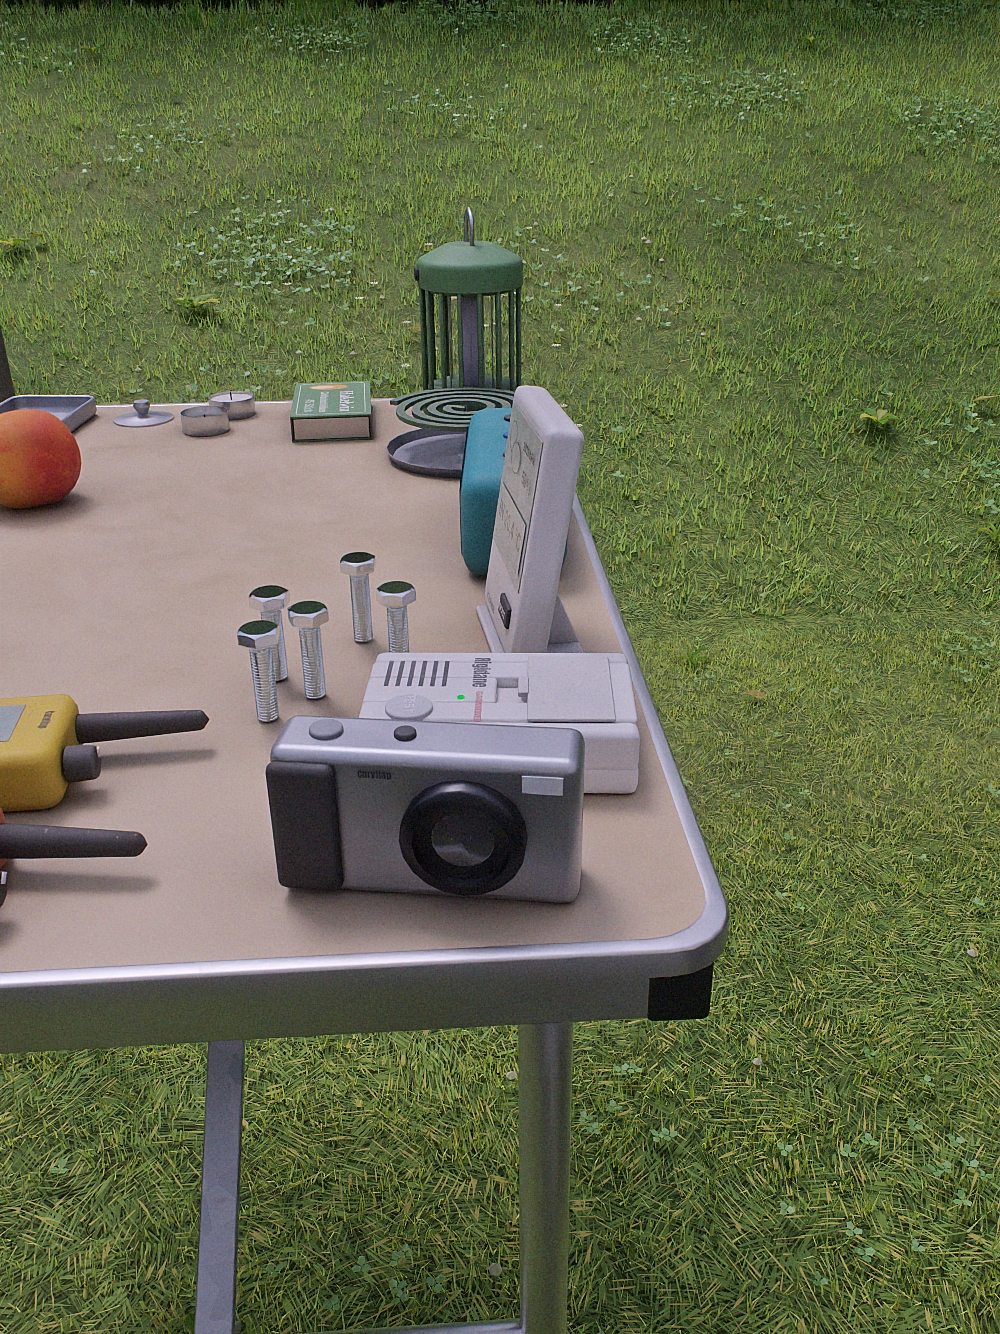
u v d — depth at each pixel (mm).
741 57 4770
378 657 521
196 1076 1249
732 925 1441
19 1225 1091
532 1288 518
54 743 463
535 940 393
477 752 388
